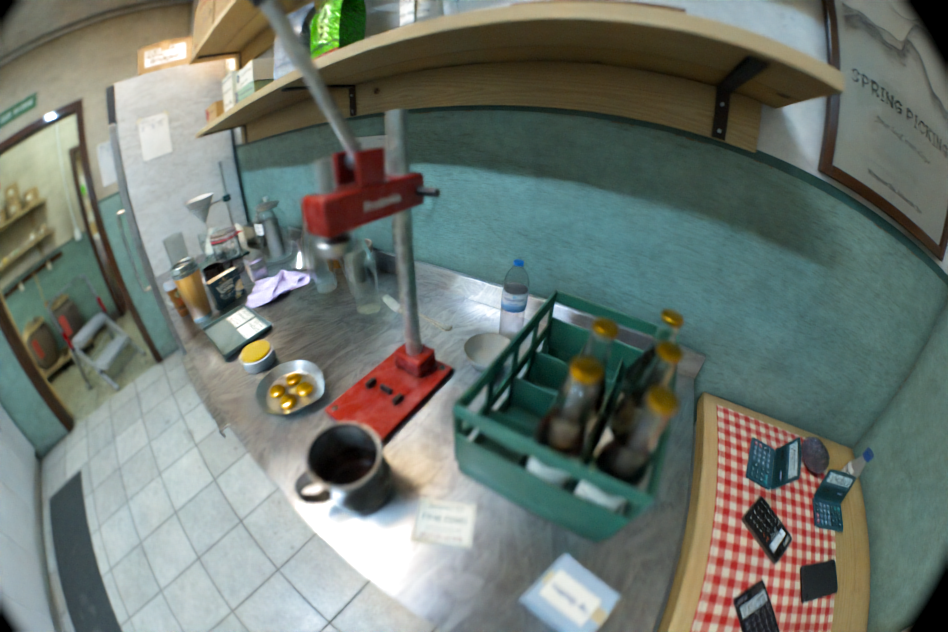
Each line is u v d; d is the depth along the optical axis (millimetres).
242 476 1141
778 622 125
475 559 300
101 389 1361
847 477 216
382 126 682
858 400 278
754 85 206
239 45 736
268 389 511
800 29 128
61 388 1214
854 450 286
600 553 292
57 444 808
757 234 360
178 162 936
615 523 261
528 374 545
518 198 598
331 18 429
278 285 835
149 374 1596
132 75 820
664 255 485
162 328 1700
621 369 508
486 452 331
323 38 463
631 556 280
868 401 256
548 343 580
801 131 229
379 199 337
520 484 324
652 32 190
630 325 463
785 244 331
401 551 306
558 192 547
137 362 1680
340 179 323
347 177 331
